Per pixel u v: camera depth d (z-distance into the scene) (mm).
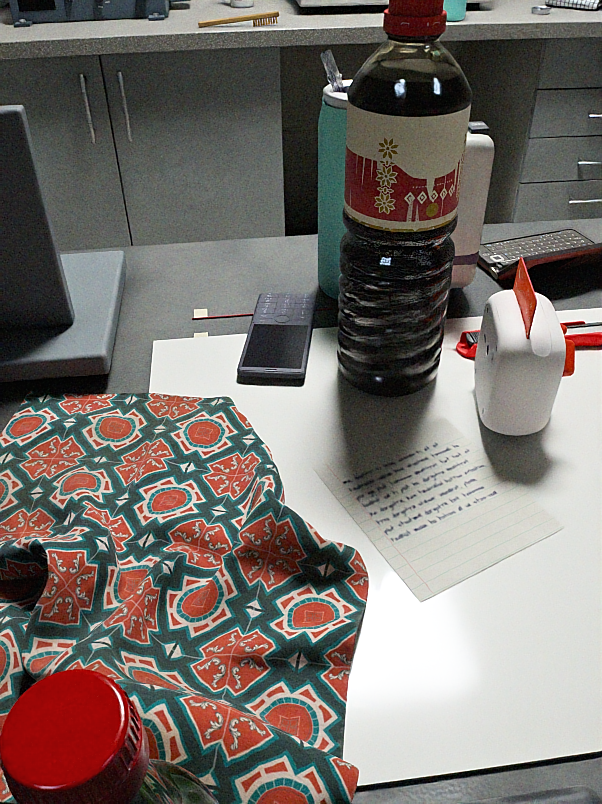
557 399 519
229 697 336
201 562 400
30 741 139
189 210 1937
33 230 502
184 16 1788
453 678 346
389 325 480
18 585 394
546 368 434
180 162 1850
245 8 1869
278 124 1818
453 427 494
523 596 383
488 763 313
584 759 316
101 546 381
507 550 408
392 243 440
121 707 145
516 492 444
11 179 477
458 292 651
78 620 360
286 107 2426
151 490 444
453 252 470
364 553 408
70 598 357
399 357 493
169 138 1806
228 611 374
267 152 1861
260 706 334
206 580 392
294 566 388
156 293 655
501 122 2097
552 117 1891
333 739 321
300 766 285
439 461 468
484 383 482
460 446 479
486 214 2289
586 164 1943
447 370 549
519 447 478
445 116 394
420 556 405
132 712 148
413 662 353
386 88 390
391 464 466
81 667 307
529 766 314
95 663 308
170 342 585
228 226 1981
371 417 505
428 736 323
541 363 433
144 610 356
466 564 400
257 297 647
